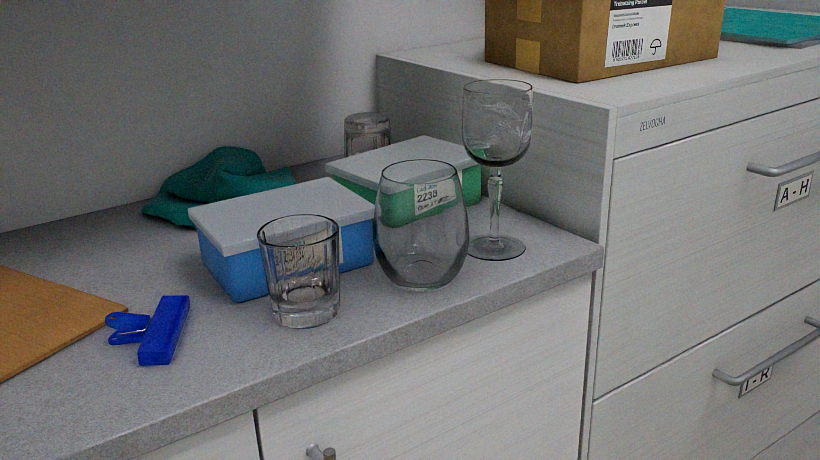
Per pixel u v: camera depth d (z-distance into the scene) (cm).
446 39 112.0
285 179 89.0
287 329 61.6
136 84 87.9
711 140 82.7
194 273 72.2
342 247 69.6
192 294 68.1
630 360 88.1
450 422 71.0
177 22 88.3
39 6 79.4
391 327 61.2
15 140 82.3
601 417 88.5
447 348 67.3
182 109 92.1
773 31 102.1
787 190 96.3
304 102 101.6
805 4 129.7
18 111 81.5
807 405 126.1
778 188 94.9
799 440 129.4
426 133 98.6
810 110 93.4
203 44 90.9
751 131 86.9
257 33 94.5
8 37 78.7
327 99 103.5
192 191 88.0
